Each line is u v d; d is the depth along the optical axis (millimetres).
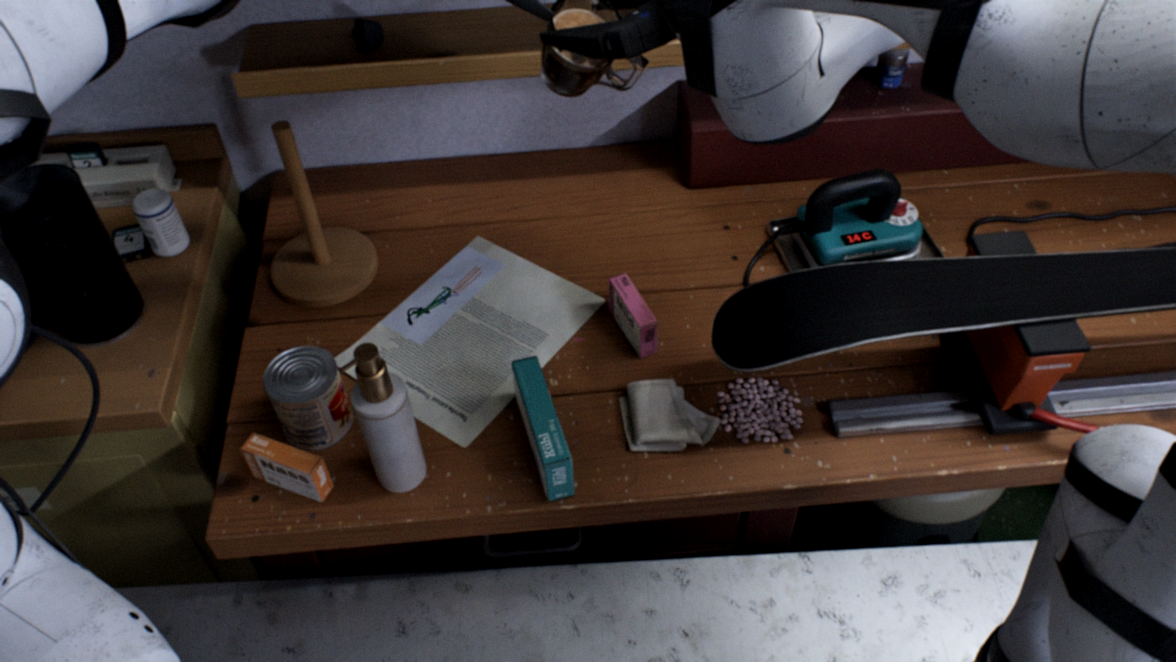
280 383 1075
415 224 1371
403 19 1283
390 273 1308
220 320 1346
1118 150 553
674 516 1093
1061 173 1403
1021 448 1093
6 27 534
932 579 1106
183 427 1184
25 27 543
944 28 582
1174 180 1387
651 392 1139
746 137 769
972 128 1363
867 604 1088
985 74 580
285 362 1094
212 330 1311
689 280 1283
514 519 1068
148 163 1343
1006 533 1977
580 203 1391
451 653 1064
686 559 1131
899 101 1355
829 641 1061
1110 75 534
